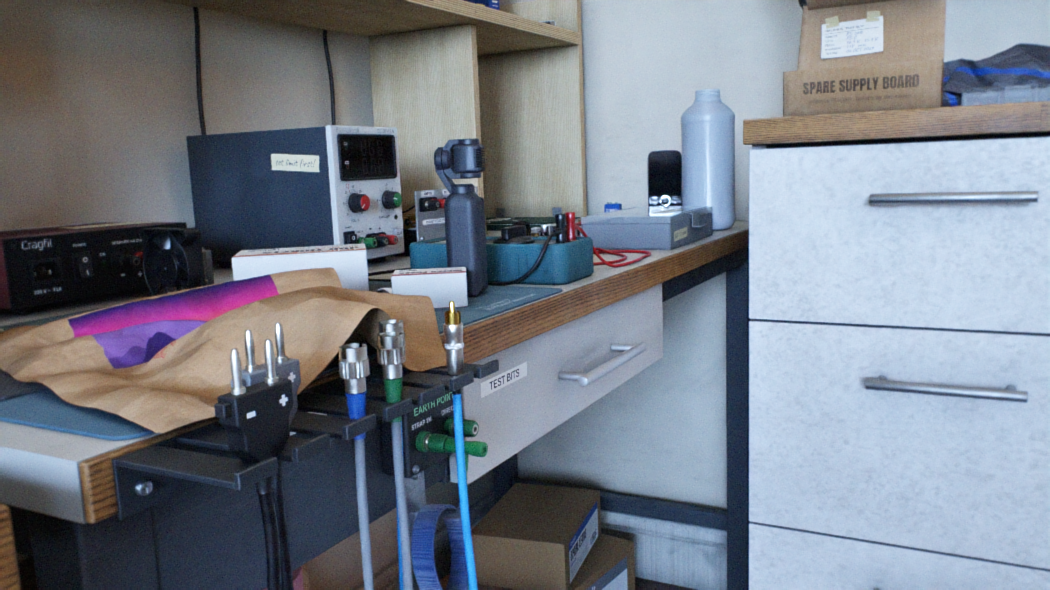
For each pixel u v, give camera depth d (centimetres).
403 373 50.6
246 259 77.3
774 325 102.3
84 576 39.6
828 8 112.7
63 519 39.6
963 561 96.4
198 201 109.5
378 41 141.5
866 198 95.3
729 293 152.8
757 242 101.7
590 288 82.4
